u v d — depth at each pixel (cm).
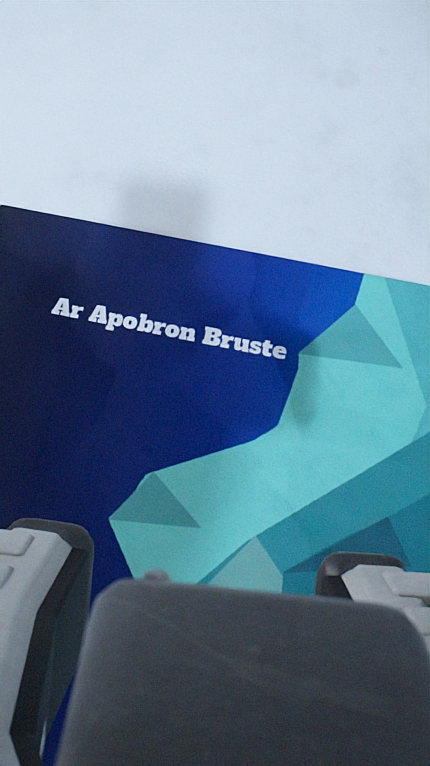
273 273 31.9
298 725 5.7
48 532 15.7
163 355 31.0
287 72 34.6
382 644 6.6
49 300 31.7
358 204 32.8
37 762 10.6
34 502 29.5
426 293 31.6
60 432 30.2
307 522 29.1
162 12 35.5
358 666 6.3
